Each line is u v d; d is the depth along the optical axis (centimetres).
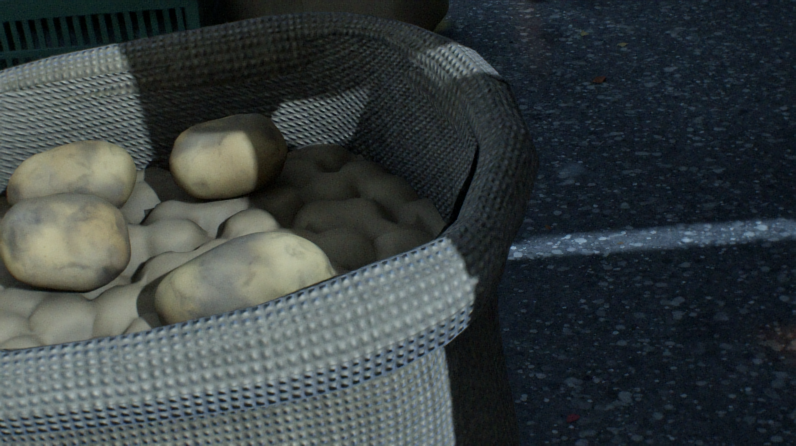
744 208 132.1
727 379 107.2
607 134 150.0
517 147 53.8
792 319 113.9
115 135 70.4
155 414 45.4
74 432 48.0
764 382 106.3
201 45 69.1
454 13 189.3
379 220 63.3
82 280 56.9
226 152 62.7
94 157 62.7
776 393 104.9
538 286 122.8
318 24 69.5
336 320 45.5
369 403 49.9
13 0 164.6
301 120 71.6
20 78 68.7
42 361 44.2
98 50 69.4
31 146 69.8
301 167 68.6
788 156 141.3
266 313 45.3
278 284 52.1
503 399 57.7
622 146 147.0
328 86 70.4
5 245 57.2
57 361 44.3
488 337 56.4
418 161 65.3
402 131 66.1
